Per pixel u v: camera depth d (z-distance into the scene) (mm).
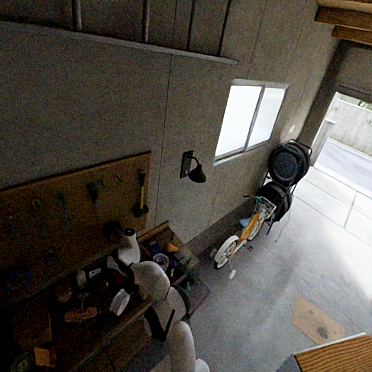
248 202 3439
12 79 705
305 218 3981
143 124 1202
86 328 1147
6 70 684
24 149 823
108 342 1181
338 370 1302
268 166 3174
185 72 1255
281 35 1874
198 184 1976
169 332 791
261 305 2410
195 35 1185
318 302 2595
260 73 1902
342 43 3244
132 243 1123
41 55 733
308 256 3196
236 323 2193
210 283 2499
